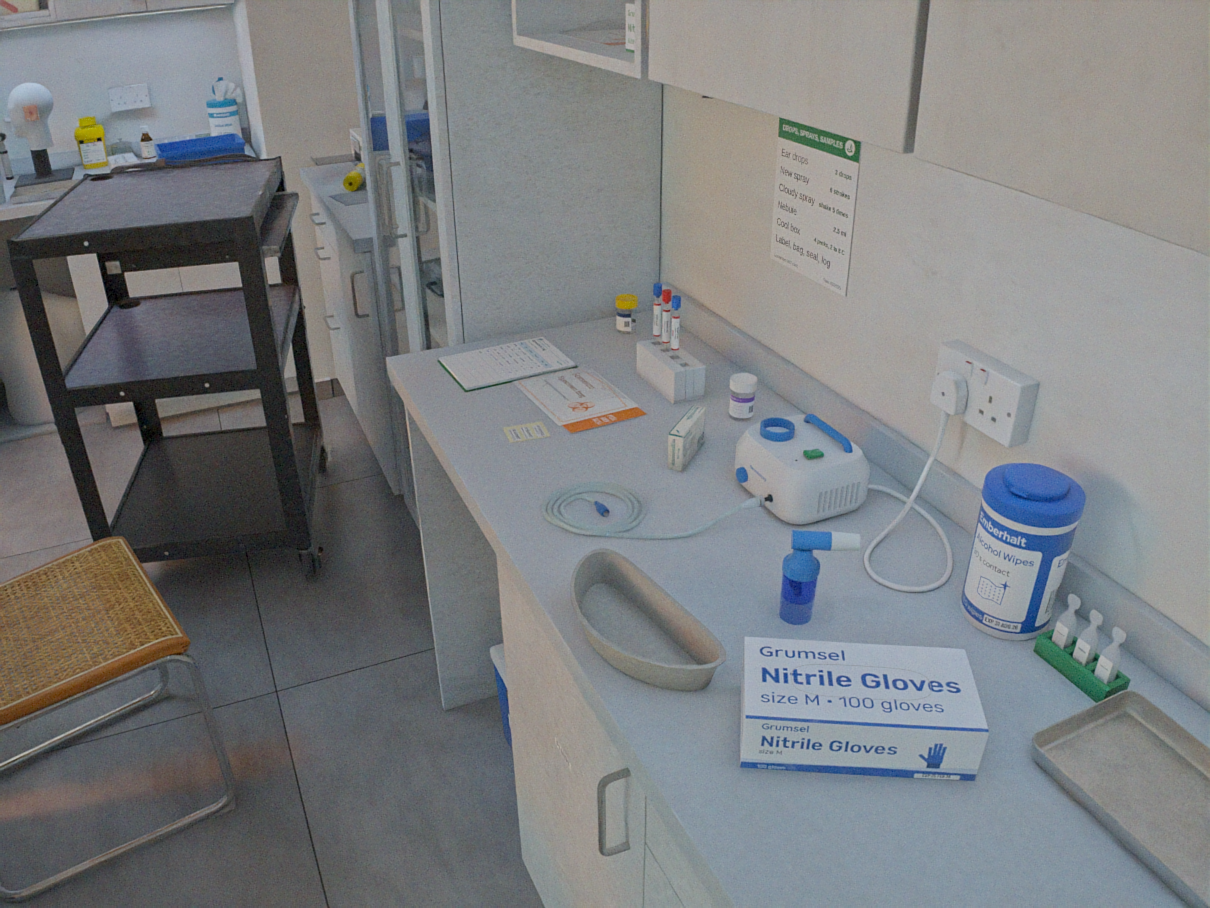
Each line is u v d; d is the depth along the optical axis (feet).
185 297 9.243
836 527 4.275
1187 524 3.227
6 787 6.614
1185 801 2.867
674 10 3.667
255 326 7.442
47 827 6.317
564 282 6.367
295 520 8.344
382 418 9.223
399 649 8.019
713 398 5.421
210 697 7.496
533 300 6.333
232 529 8.467
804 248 5.014
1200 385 3.071
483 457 4.856
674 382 5.294
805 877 2.696
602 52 4.458
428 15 5.277
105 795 6.590
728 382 5.604
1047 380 3.701
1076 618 3.686
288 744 7.073
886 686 3.067
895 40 2.606
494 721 7.290
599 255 6.384
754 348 5.589
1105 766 3.014
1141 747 3.078
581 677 3.512
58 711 7.318
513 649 4.782
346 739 7.120
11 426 11.553
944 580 3.889
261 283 7.289
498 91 5.614
